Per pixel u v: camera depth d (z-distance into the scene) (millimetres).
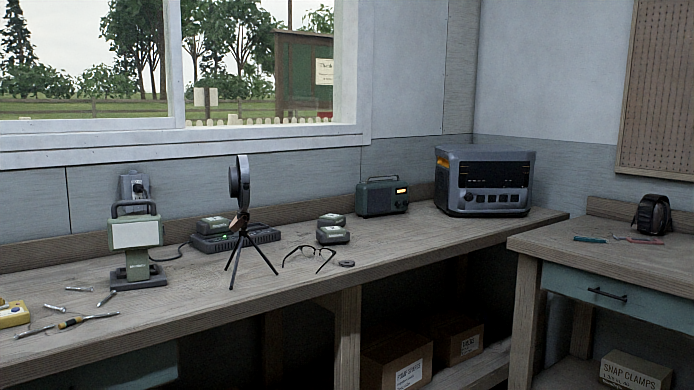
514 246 2039
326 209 2321
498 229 2170
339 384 1777
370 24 2334
